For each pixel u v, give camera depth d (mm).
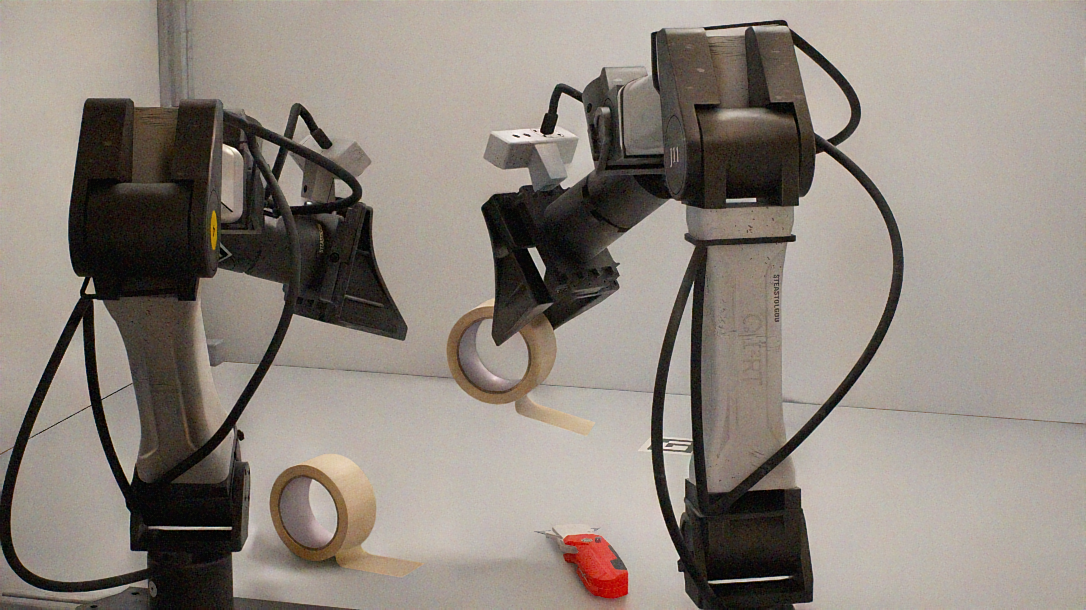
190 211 1555
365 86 2662
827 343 2577
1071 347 2505
